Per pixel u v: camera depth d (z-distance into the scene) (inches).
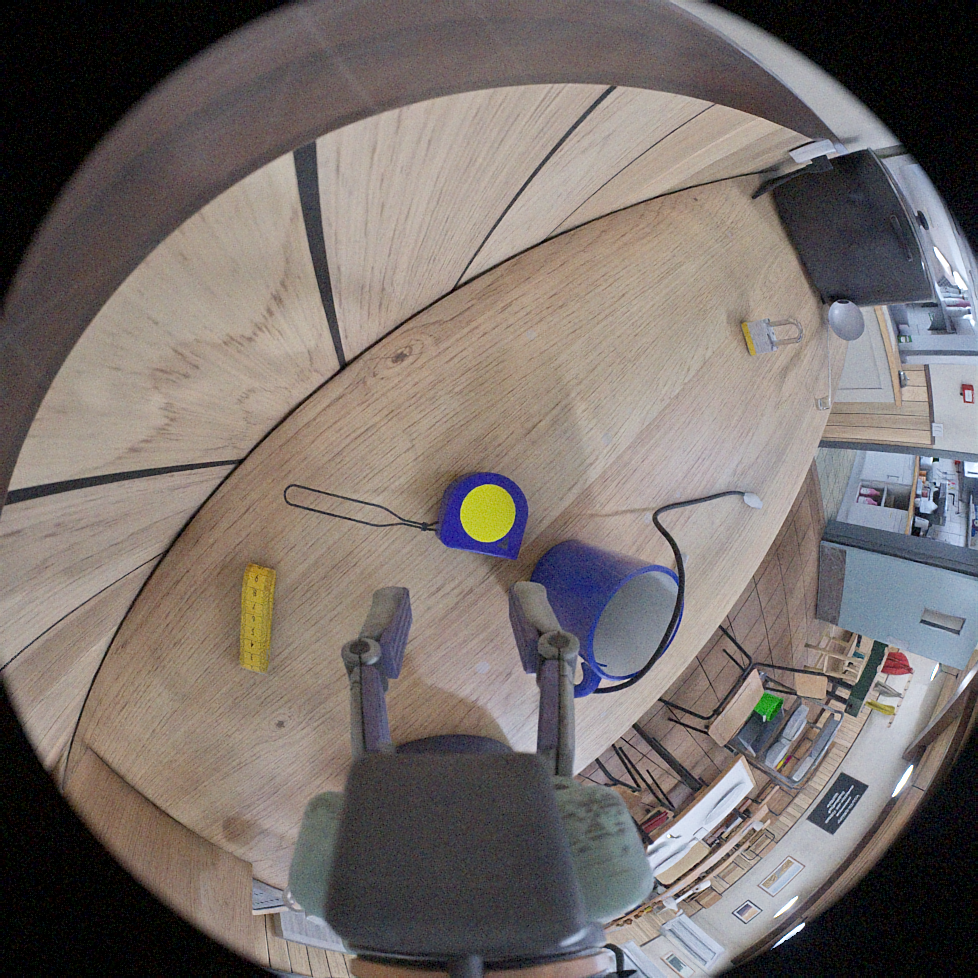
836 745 118.30
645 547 12.57
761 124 4.12
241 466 7.94
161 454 3.65
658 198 11.55
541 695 3.19
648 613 9.71
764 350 13.11
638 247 11.31
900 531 64.70
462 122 2.18
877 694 117.13
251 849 7.97
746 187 14.27
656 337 11.88
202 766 7.47
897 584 58.56
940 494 55.72
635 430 11.86
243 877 6.43
